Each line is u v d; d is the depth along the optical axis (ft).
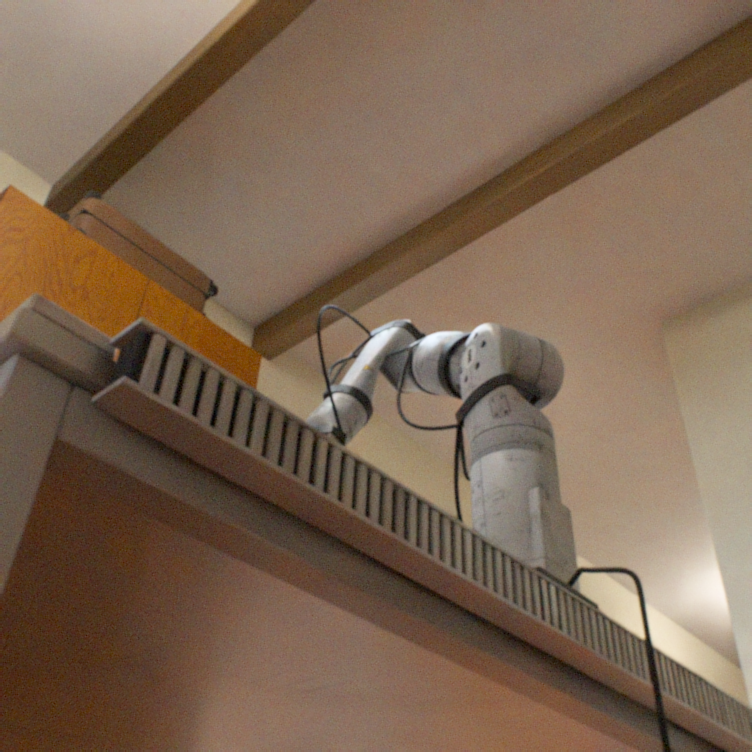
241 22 6.678
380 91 7.504
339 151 8.052
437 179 8.251
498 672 2.116
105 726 3.191
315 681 2.608
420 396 11.141
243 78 7.480
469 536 1.919
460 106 7.579
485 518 2.620
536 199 7.930
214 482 1.560
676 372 9.200
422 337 4.383
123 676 2.681
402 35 7.064
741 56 6.660
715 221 8.469
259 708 2.879
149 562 1.971
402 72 7.340
